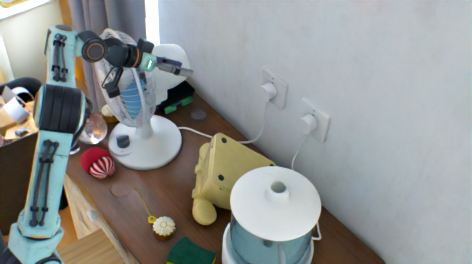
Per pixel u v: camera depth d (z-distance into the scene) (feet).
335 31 3.615
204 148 4.589
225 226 4.307
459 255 3.658
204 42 4.930
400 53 3.282
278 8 3.950
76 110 2.677
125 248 4.639
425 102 3.302
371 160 3.910
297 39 3.941
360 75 3.619
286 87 4.257
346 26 3.520
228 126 5.016
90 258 4.244
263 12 4.101
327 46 3.736
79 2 5.135
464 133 3.184
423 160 3.525
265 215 3.396
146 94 4.386
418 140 3.482
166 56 4.199
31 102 6.874
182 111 5.113
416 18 3.085
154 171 4.632
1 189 6.649
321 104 4.059
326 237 4.286
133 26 4.998
